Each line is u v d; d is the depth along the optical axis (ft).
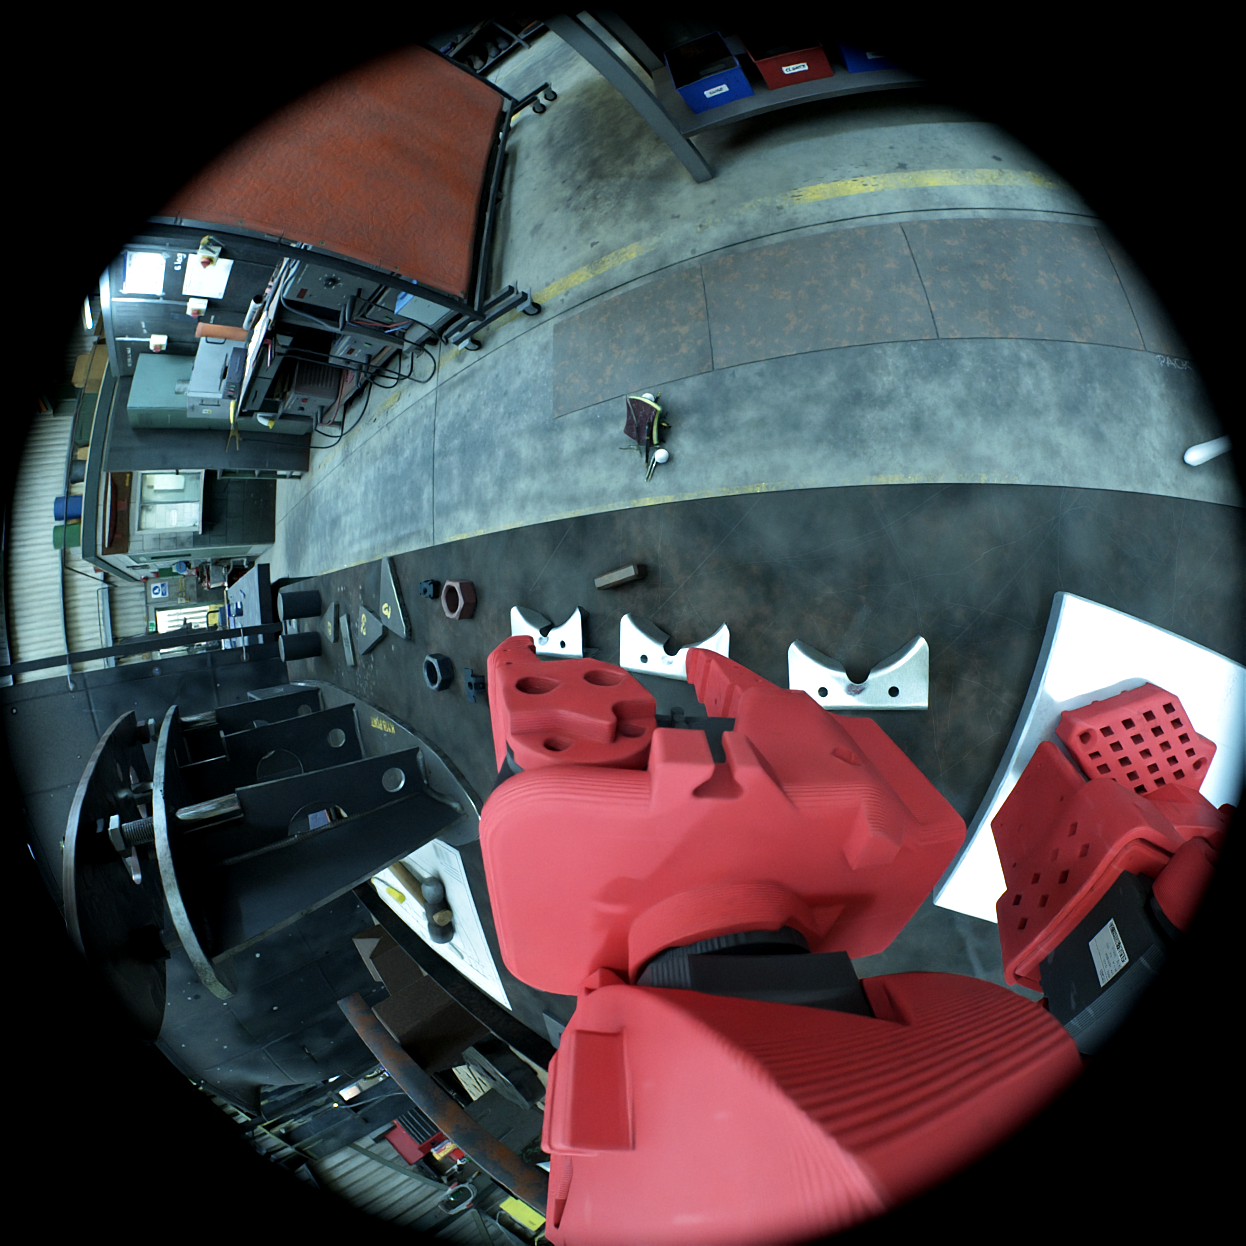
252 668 2.871
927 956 0.525
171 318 3.968
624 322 3.729
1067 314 1.477
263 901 0.655
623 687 0.192
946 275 1.994
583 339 4.042
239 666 2.763
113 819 0.482
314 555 10.005
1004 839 0.315
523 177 4.242
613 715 0.167
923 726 0.535
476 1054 1.989
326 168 2.004
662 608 0.769
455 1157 8.148
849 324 2.581
